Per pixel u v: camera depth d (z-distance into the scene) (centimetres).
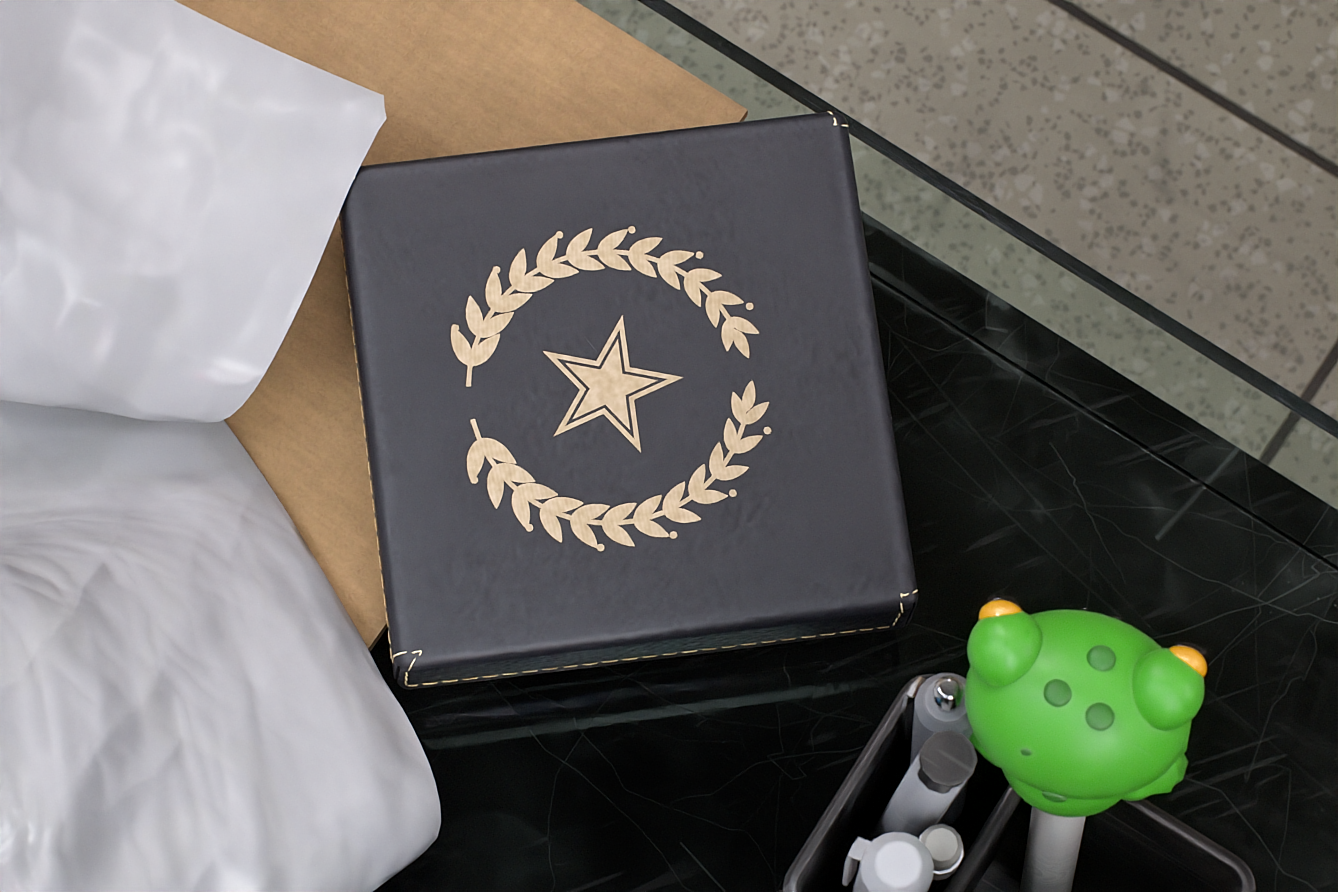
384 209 74.7
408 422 73.8
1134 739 58.6
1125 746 58.6
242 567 73.4
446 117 78.4
